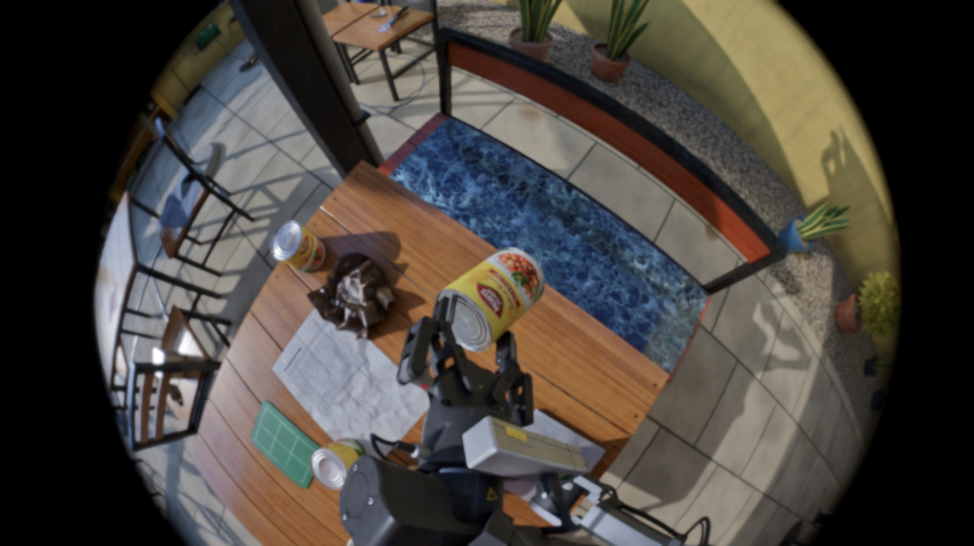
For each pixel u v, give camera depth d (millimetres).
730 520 1100
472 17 1735
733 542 1056
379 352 566
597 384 566
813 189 1330
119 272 562
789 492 1105
